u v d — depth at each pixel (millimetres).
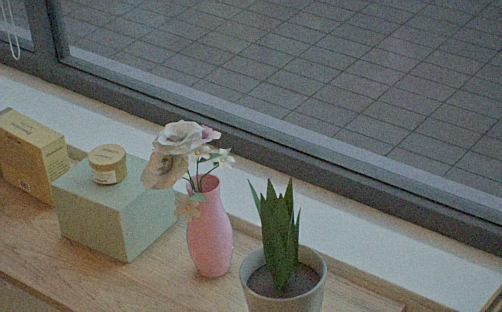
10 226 2163
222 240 1930
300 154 2209
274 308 1730
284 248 1738
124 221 1986
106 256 2061
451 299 1861
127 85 2486
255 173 2257
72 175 2070
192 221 1919
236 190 2174
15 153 2208
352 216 2075
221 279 1981
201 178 1880
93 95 2547
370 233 2028
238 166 2283
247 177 2209
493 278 1898
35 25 2554
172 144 1807
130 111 2484
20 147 2179
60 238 2119
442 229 2032
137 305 1938
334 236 2028
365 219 2100
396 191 2079
